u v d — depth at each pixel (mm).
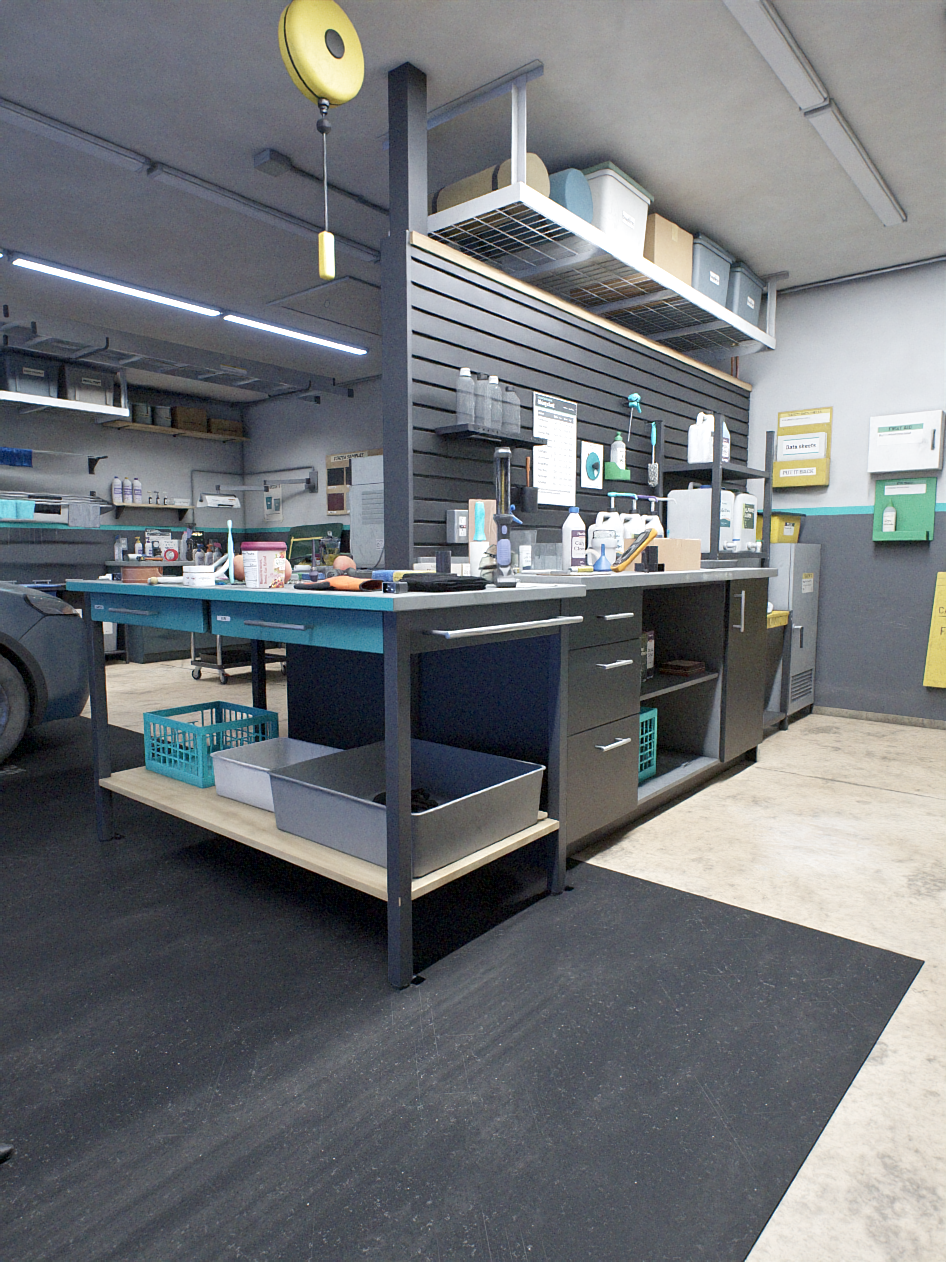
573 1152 1257
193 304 4773
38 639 3508
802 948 1905
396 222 2539
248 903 2154
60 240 3854
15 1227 1118
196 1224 1123
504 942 1936
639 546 2613
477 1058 1492
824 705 4662
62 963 1840
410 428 2552
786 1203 1163
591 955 1873
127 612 2280
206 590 2006
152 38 2345
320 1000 1686
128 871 2373
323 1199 1166
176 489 7635
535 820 2143
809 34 2330
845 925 2031
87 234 3782
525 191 2539
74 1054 1505
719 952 1887
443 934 1978
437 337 2621
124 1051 1514
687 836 2671
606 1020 1612
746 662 3383
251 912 2100
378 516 2989
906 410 4260
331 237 2159
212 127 2834
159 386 7212
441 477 2704
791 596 4241
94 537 7057
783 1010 1647
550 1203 1159
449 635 1633
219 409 7935
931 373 4171
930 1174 1217
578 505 3369
